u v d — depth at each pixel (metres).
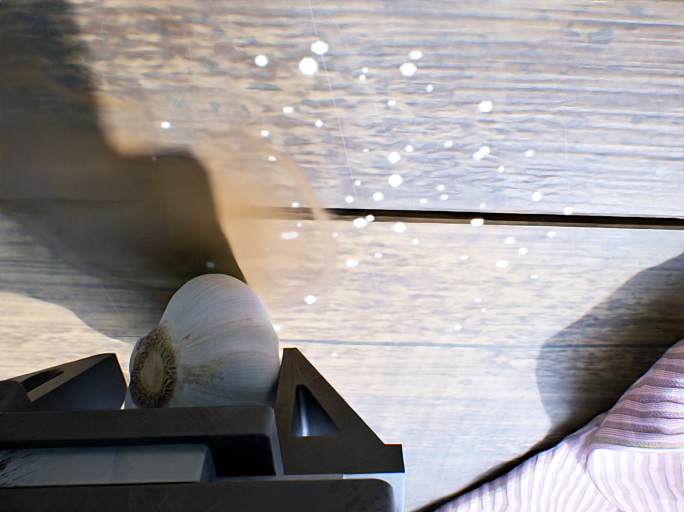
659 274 0.180
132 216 0.159
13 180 0.151
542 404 0.212
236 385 0.138
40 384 0.138
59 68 0.137
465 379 0.203
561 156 0.156
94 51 0.135
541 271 0.177
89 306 0.177
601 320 0.190
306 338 0.188
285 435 0.129
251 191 0.157
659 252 0.175
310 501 0.087
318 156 0.152
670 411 0.177
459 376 0.202
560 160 0.156
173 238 0.164
